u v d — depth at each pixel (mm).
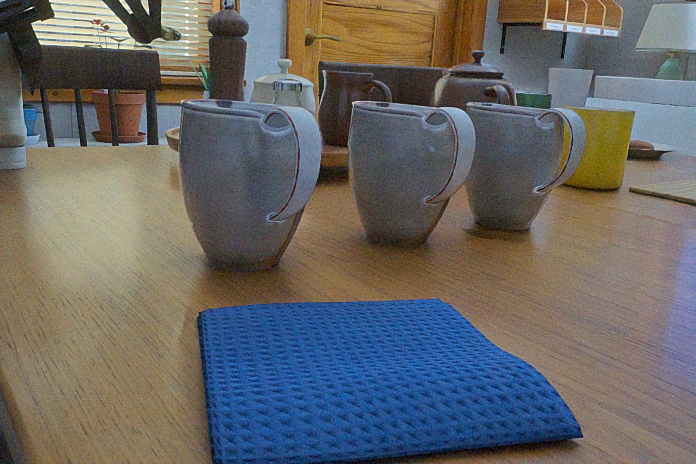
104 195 642
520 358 335
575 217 669
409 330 343
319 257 484
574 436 258
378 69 1329
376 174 499
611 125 807
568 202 744
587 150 820
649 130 1497
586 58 3337
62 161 812
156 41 2184
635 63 3135
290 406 259
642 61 3105
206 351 313
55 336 329
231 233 424
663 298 439
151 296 389
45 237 494
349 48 2669
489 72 1036
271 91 911
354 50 2684
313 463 233
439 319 360
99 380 288
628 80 2450
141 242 495
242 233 424
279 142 417
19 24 651
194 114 412
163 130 2234
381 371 289
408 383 276
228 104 477
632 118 820
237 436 242
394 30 2770
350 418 253
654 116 1532
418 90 1394
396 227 514
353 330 339
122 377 292
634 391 307
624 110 855
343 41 2647
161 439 248
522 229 600
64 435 247
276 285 420
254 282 423
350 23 2645
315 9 2536
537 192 573
